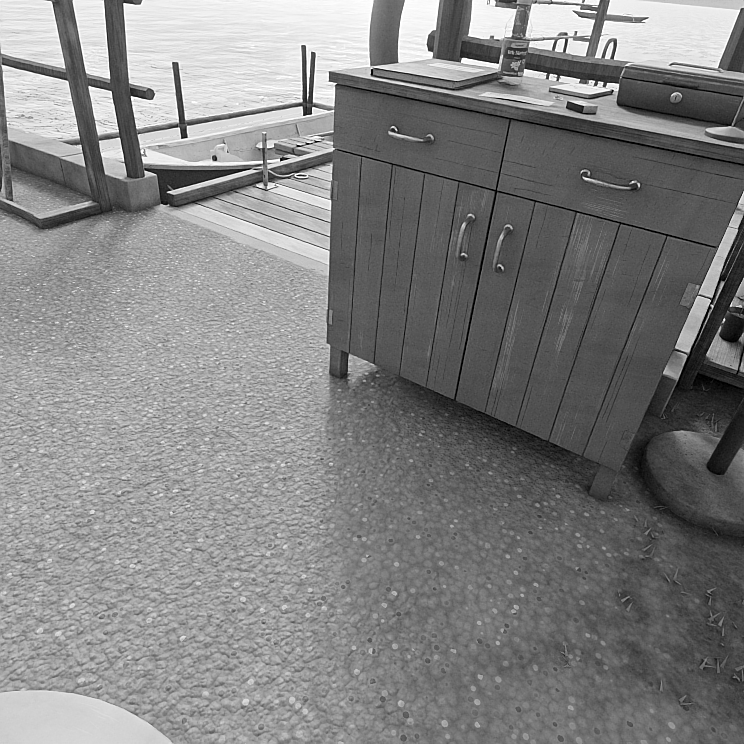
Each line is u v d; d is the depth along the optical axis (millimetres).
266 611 1153
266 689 1029
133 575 1196
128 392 1691
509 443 1637
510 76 1355
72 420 1572
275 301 2220
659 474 1497
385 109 1310
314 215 3030
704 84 1136
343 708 1013
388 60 1897
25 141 3194
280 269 2458
